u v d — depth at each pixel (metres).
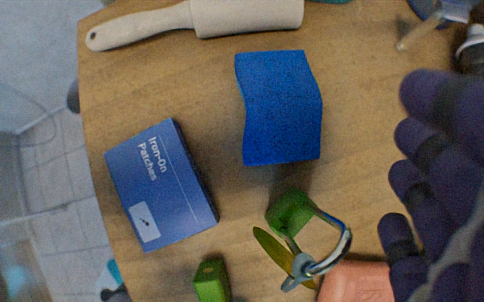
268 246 0.118
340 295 0.169
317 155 0.176
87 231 1.088
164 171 0.180
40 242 1.084
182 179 0.179
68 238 1.086
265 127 0.177
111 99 0.207
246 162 0.176
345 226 0.092
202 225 0.177
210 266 0.182
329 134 0.204
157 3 0.212
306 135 0.177
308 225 0.200
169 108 0.206
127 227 0.200
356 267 0.175
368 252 0.198
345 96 0.206
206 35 0.188
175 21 0.178
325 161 0.203
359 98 0.205
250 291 0.197
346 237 0.086
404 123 0.059
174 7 0.174
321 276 0.197
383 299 0.169
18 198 1.033
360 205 0.200
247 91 0.179
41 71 0.730
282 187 0.202
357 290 0.169
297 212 0.165
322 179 0.202
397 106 0.205
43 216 1.093
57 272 1.074
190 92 0.206
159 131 0.181
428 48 0.209
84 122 0.206
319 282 0.197
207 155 0.203
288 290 0.093
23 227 1.009
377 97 0.205
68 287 1.069
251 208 0.201
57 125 1.120
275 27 0.188
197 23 0.171
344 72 0.207
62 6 0.492
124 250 0.199
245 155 0.176
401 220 0.074
